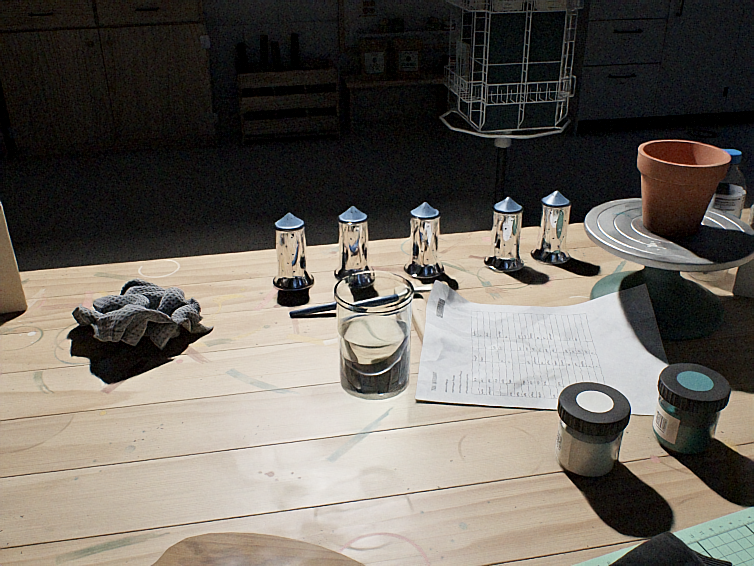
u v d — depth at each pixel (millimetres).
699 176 800
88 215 3255
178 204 3356
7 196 3486
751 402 758
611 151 3969
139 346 871
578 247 1099
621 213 922
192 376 814
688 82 4179
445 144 4113
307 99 4088
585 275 1018
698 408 655
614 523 615
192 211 3278
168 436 723
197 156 3983
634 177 3599
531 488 653
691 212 833
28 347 871
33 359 848
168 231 3083
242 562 579
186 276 1031
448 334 863
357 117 4508
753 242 842
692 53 4103
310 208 3289
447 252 1089
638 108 4198
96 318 858
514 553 588
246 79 3979
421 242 997
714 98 4255
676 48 4072
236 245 2949
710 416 687
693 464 677
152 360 844
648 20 3970
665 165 808
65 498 649
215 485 662
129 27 3734
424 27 4315
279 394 783
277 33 4203
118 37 3746
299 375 814
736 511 623
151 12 3720
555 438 713
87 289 1001
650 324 866
